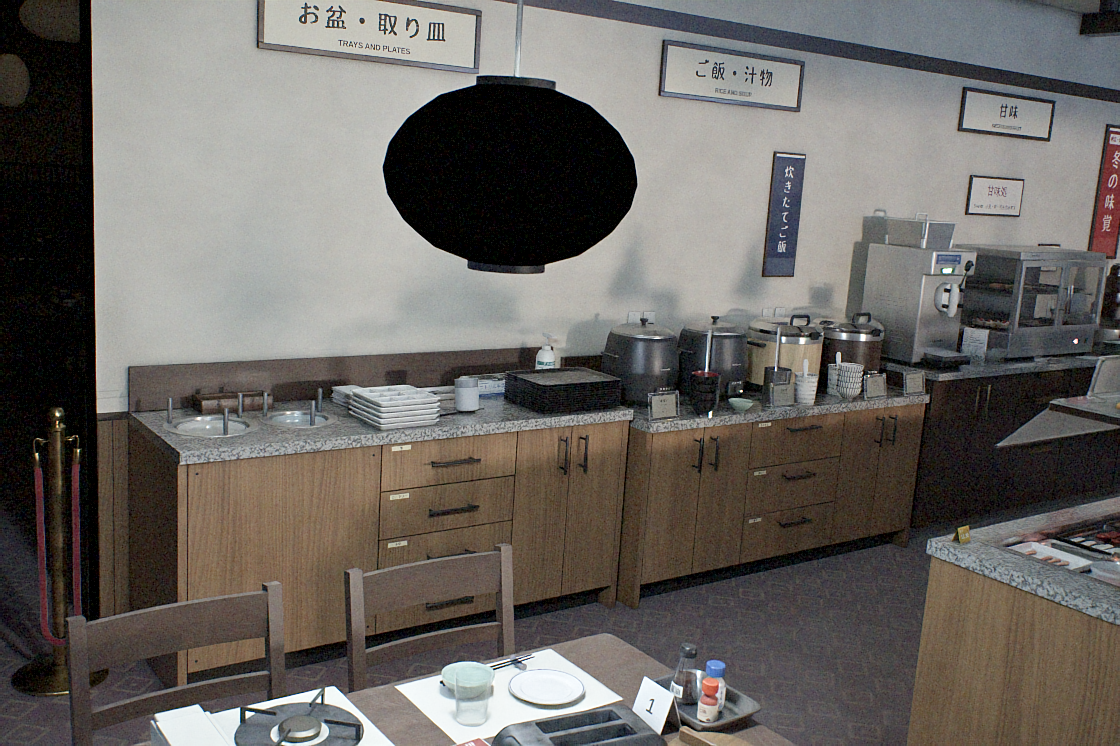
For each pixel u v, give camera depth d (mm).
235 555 3629
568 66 4706
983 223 6592
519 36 1739
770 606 4779
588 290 4989
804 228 5719
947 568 3032
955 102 6232
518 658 2425
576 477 4400
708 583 4997
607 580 4599
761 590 4958
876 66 5805
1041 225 6942
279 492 3678
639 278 5147
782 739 2181
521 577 4334
